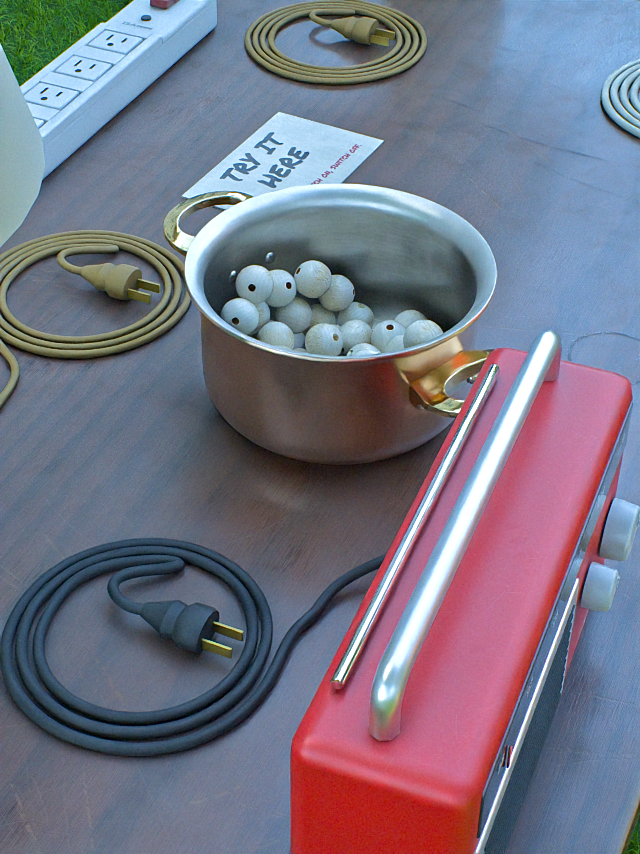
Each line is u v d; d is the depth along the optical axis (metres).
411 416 0.877
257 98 1.240
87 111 1.170
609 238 1.092
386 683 0.571
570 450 0.710
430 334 0.864
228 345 0.869
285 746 0.751
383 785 0.576
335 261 0.988
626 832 0.717
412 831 0.585
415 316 0.966
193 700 0.764
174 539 0.851
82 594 0.826
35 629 0.801
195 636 0.783
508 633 0.625
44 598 0.818
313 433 0.873
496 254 1.075
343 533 0.863
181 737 0.748
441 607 0.635
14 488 0.889
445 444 0.716
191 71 1.273
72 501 0.881
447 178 1.151
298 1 1.374
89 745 0.745
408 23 1.332
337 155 1.171
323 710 0.594
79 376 0.967
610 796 0.731
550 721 0.735
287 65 1.275
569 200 1.129
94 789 0.731
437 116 1.221
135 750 0.742
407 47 1.300
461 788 0.569
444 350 0.864
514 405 0.687
